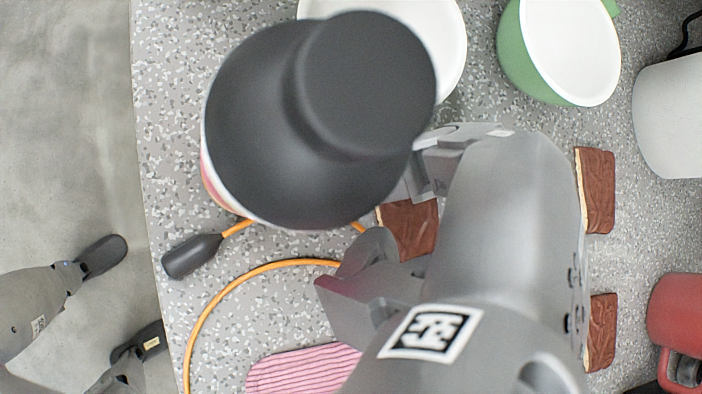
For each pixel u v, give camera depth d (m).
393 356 0.092
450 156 0.181
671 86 0.326
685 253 0.397
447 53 0.261
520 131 0.165
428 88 0.080
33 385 0.088
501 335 0.089
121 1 1.089
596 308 0.343
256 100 0.096
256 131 0.096
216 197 0.193
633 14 0.380
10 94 1.005
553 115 0.343
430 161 0.195
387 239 0.204
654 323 0.361
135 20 0.261
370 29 0.077
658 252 0.381
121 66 1.092
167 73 0.267
